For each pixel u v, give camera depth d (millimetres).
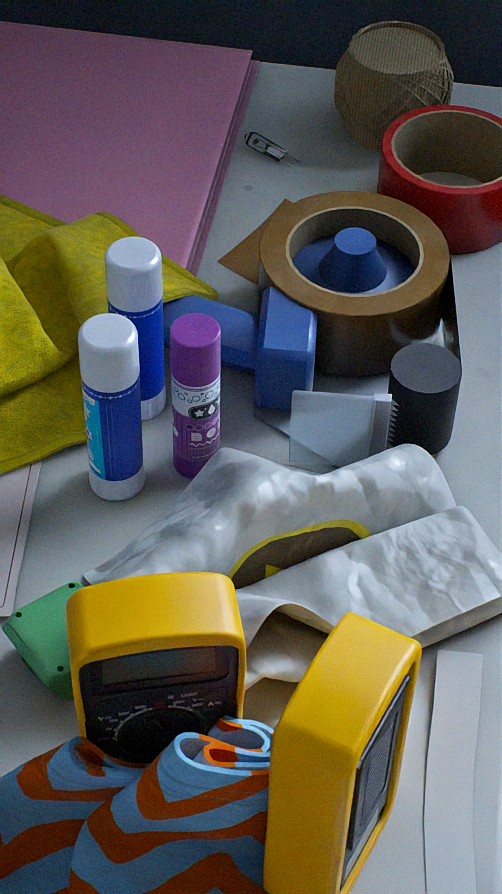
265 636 739
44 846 670
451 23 1398
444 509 814
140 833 662
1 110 1042
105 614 606
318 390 883
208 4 1423
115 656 601
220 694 639
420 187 939
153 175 998
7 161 1005
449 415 834
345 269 885
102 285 878
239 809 639
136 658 614
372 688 583
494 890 682
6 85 1062
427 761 723
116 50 1093
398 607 763
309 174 1022
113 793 653
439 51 1014
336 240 886
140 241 801
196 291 885
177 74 1074
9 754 723
